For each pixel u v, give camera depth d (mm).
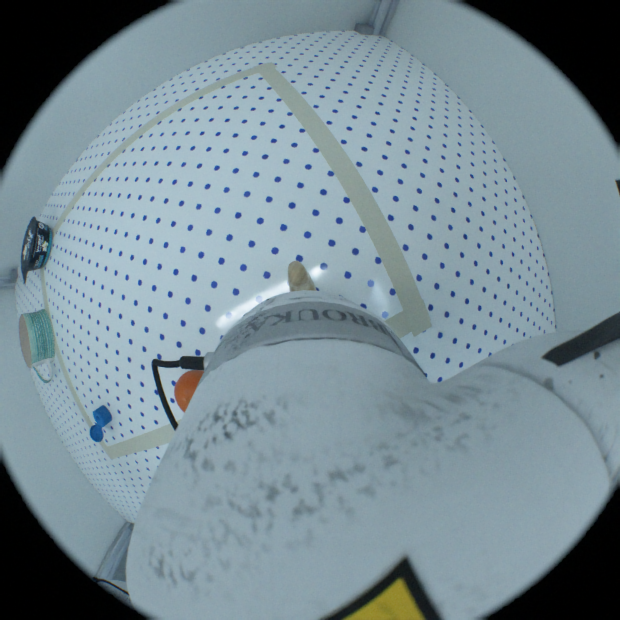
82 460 221
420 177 207
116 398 213
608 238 75
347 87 187
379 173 204
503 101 121
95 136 153
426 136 200
